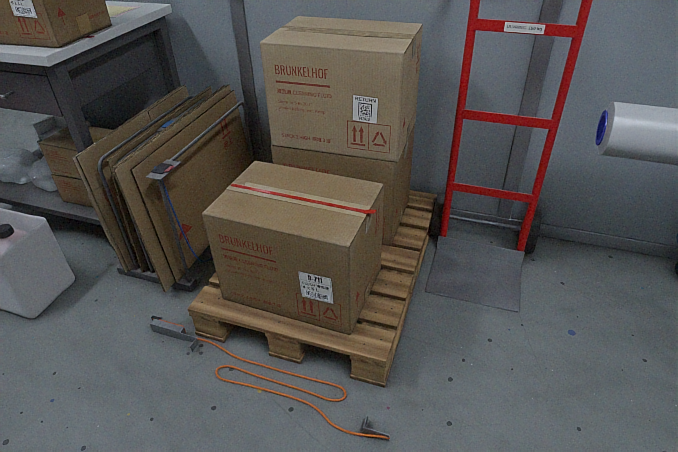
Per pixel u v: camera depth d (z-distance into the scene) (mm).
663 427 1184
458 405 1252
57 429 1221
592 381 1296
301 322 1336
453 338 1427
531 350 1384
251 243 1217
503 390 1283
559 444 1159
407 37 1301
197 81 1901
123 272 1674
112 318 1521
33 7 1254
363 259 1253
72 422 1237
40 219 1523
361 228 1170
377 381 1298
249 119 1921
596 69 1407
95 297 1597
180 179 1551
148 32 1645
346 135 1393
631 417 1209
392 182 1434
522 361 1355
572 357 1360
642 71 1370
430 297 1562
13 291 1444
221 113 1729
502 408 1241
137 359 1393
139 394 1300
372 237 1303
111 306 1563
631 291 1558
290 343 1324
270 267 1246
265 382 1322
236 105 1687
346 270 1149
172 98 1747
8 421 1241
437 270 1656
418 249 1580
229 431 1210
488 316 1491
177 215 1559
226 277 1342
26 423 1236
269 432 1205
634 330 1430
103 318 1522
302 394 1290
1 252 1436
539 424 1203
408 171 1654
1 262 1378
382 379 1284
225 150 1782
